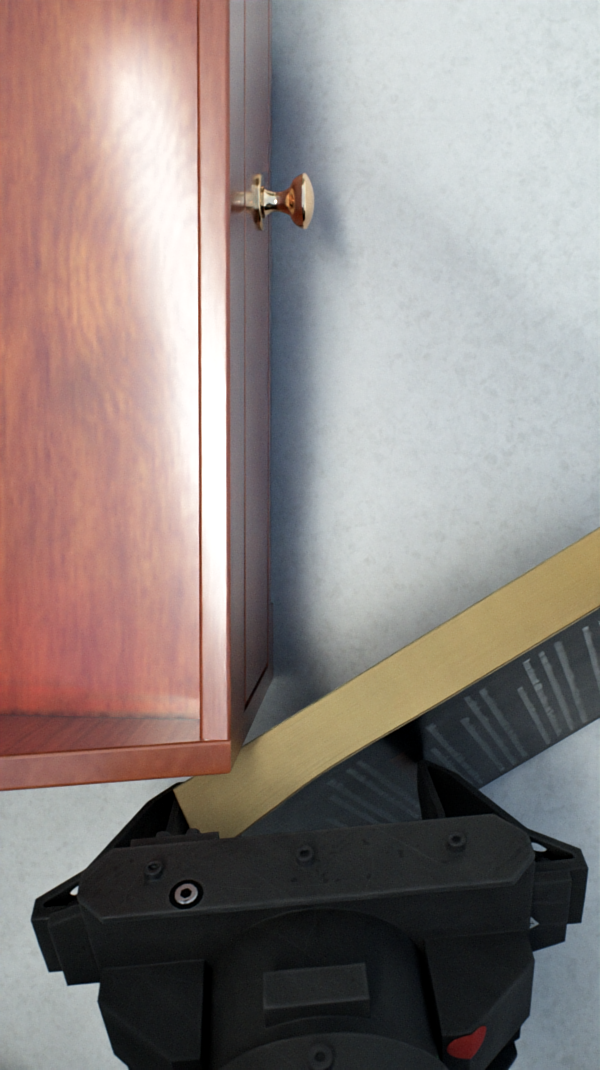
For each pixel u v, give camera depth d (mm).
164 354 273
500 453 362
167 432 274
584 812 370
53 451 277
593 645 288
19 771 245
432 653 276
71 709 282
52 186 272
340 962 220
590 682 316
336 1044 200
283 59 358
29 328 275
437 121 355
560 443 360
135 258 271
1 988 393
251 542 301
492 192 356
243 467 280
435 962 236
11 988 393
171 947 238
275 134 360
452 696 271
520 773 370
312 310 364
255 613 313
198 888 222
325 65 357
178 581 277
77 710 282
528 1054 378
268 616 354
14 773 244
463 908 236
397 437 365
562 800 370
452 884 218
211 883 223
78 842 386
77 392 275
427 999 233
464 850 226
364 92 357
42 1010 393
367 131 358
